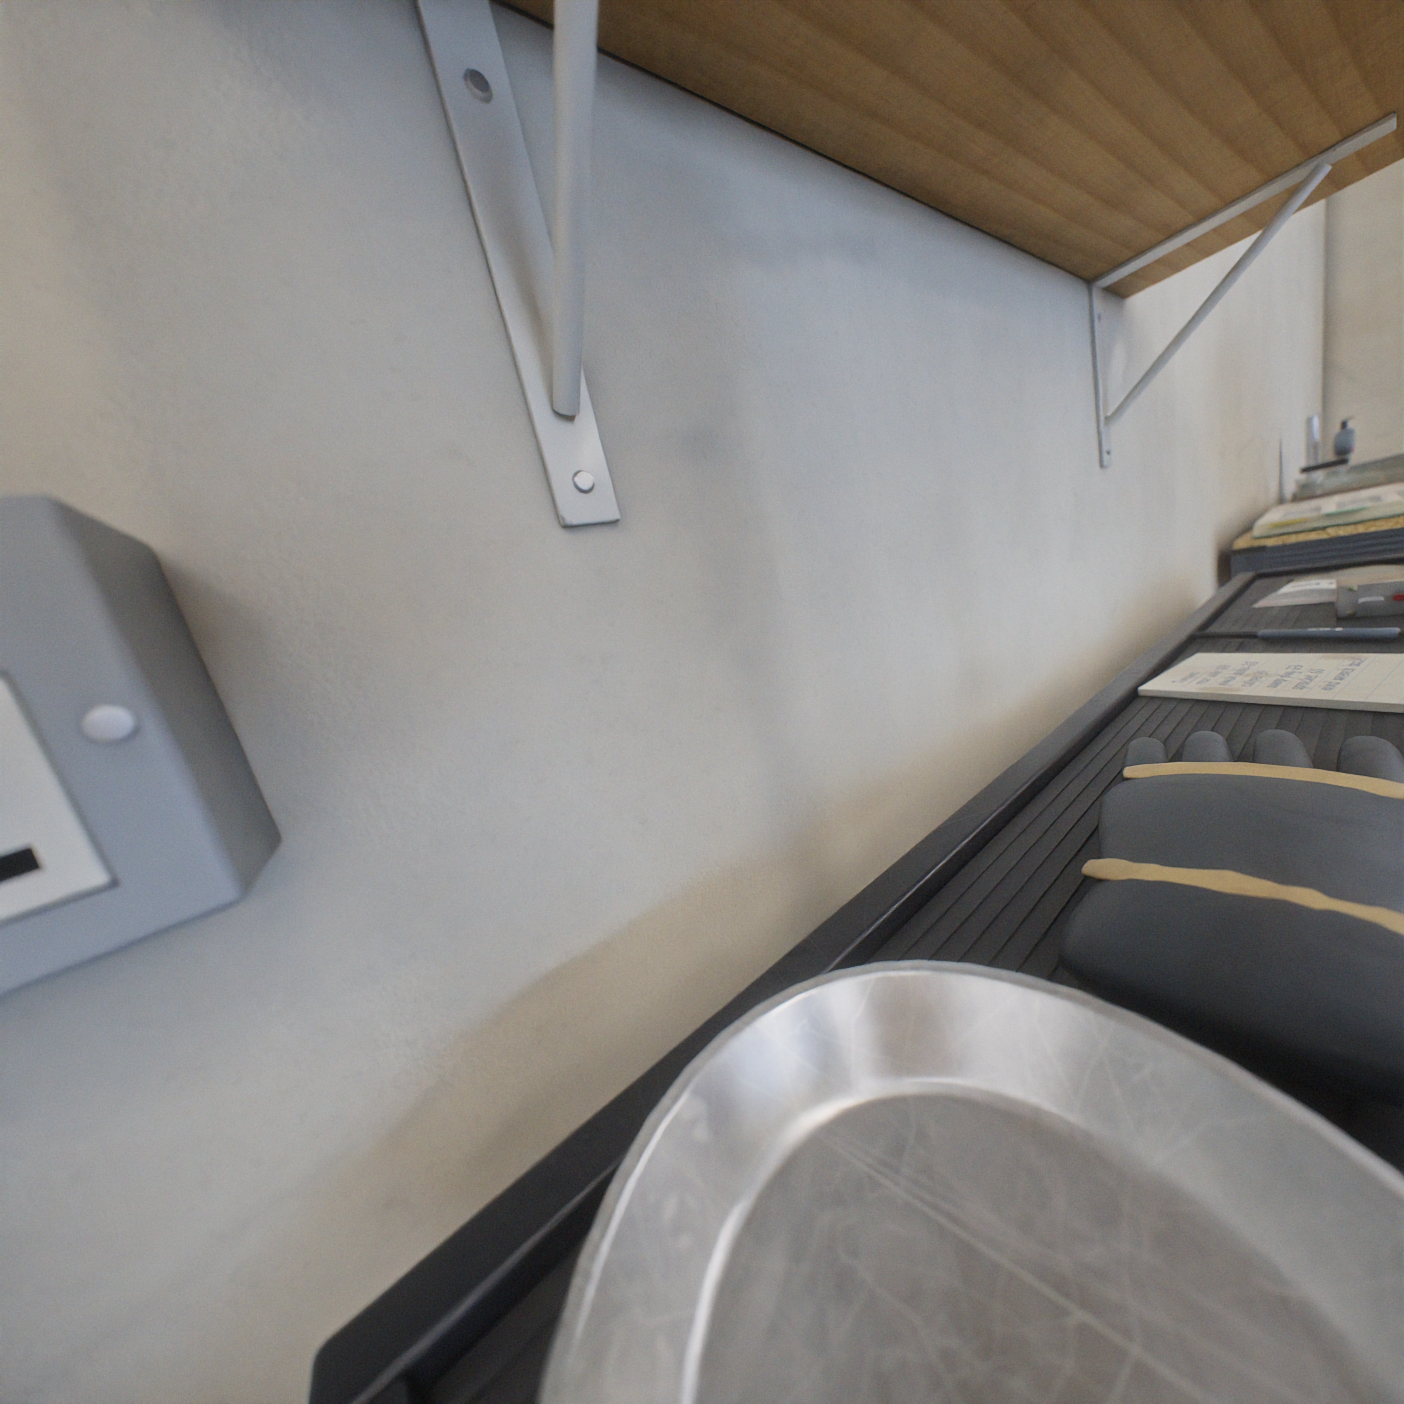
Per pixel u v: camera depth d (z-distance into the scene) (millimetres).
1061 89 241
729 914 228
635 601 195
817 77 207
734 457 221
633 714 196
